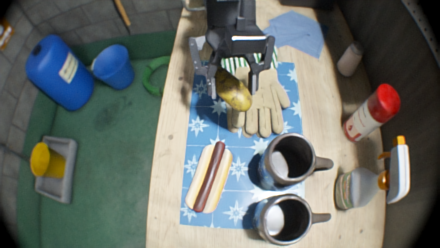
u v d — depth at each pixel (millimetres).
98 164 1392
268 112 472
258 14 632
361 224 371
